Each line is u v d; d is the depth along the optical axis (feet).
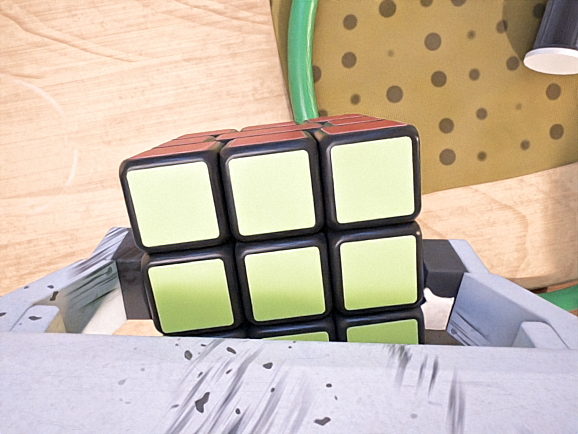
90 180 0.813
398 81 0.819
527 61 0.798
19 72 0.779
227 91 0.805
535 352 0.205
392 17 0.803
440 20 0.809
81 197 0.816
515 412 0.172
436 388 0.180
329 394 0.176
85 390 0.172
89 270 0.289
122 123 0.802
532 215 0.874
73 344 0.196
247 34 0.793
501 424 0.167
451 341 2.660
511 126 0.843
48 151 0.801
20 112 0.789
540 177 0.864
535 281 0.894
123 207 0.823
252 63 0.801
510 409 0.173
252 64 0.801
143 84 0.795
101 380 0.177
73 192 0.814
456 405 0.174
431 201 0.857
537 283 0.895
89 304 0.293
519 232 0.877
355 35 0.803
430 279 0.314
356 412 0.169
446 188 0.852
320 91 0.813
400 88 0.821
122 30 0.780
